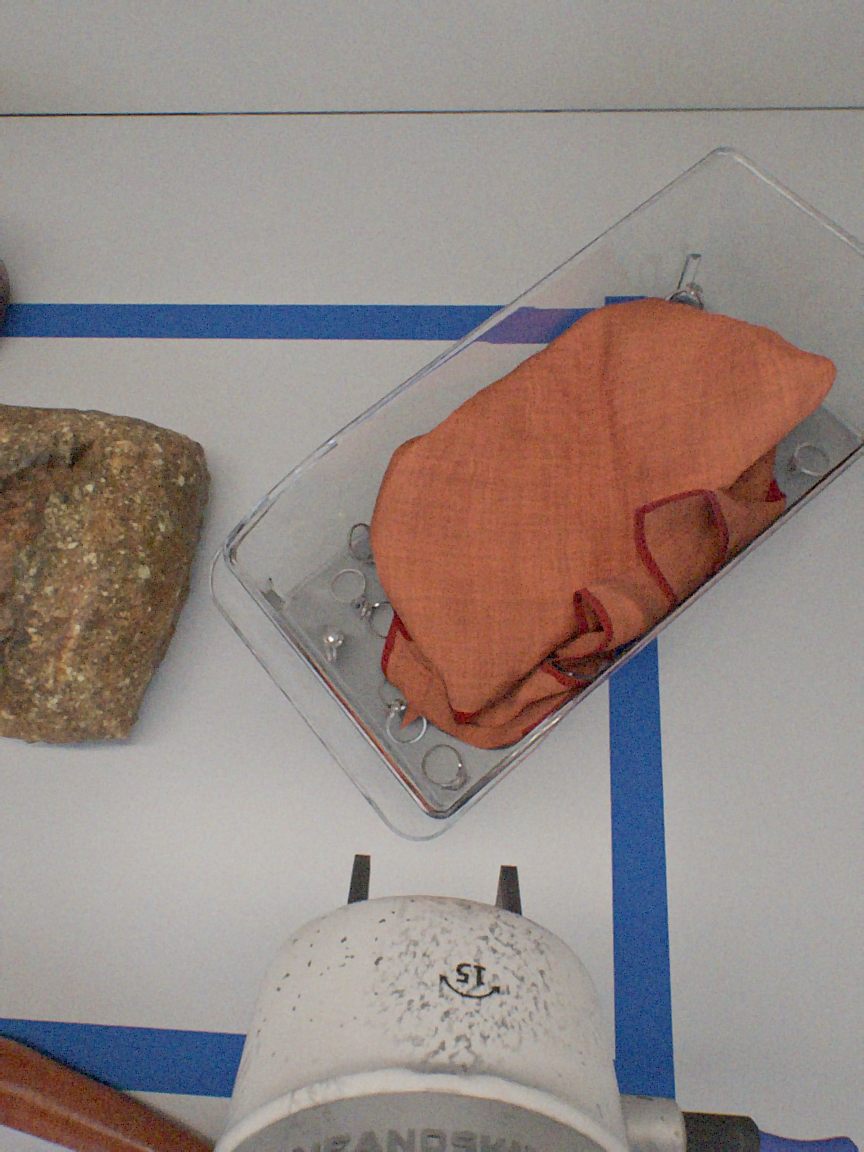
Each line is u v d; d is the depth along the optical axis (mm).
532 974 163
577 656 347
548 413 407
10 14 487
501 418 393
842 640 403
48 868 389
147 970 371
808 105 514
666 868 373
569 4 463
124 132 543
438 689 376
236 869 384
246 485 451
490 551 394
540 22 473
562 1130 124
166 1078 356
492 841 381
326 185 518
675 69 496
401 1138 117
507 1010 153
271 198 517
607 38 480
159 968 371
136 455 390
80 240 515
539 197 505
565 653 384
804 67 490
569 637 387
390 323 480
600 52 488
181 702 412
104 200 525
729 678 400
